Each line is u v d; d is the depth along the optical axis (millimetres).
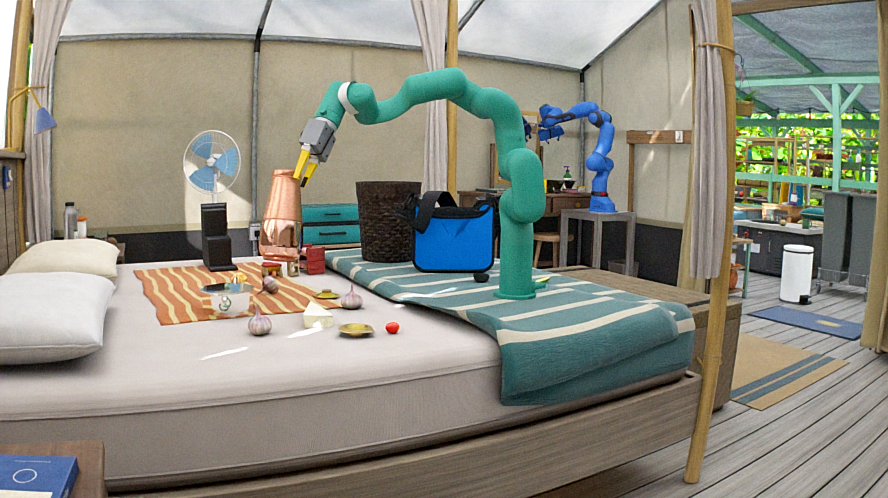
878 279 2558
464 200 4469
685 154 4085
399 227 2297
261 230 1558
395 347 1257
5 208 1775
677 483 1654
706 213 1486
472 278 2023
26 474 567
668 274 4312
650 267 4471
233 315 1457
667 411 1547
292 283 1900
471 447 1243
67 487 572
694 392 1598
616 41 4536
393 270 2158
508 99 1615
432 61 2785
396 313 1552
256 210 3852
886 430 1770
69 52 3164
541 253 5026
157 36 3379
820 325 3346
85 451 692
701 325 2015
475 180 4635
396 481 1168
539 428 1330
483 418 1291
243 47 3703
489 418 1299
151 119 3485
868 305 2599
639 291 2363
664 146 4262
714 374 1590
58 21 1980
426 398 1217
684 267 3809
